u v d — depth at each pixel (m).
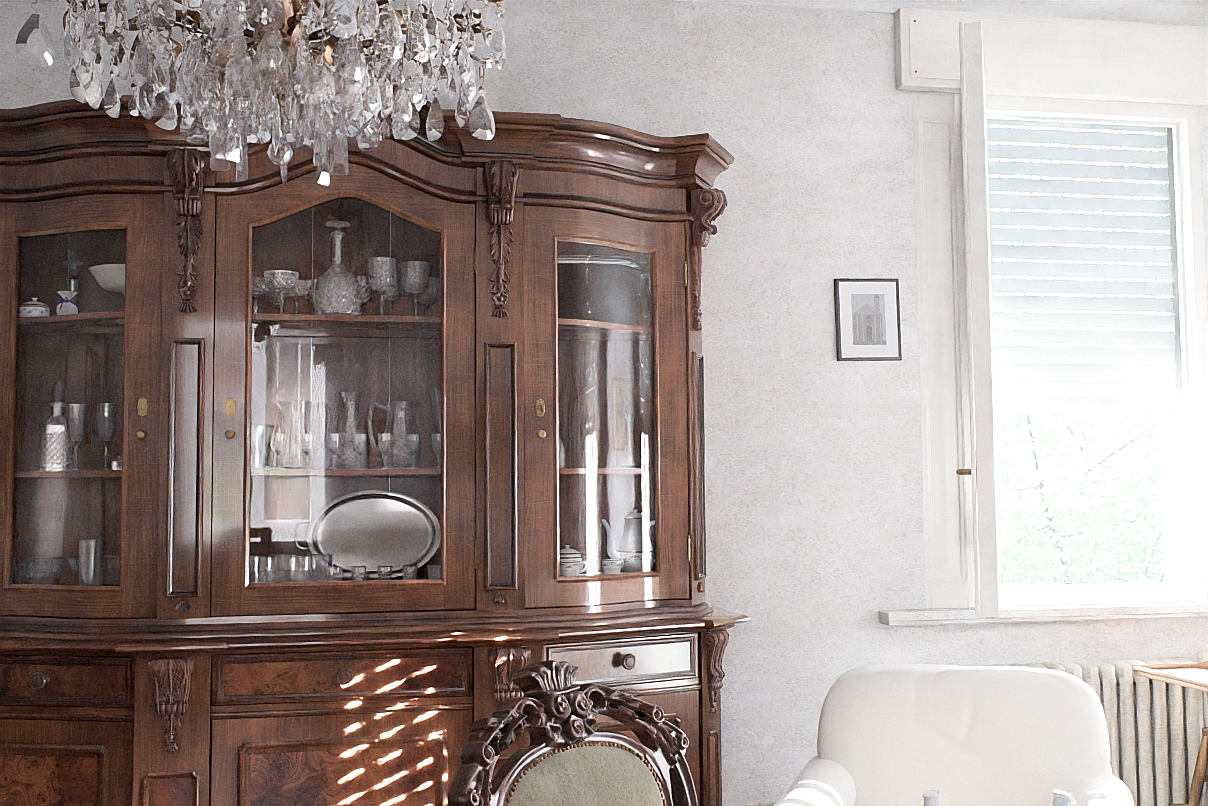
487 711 3.371
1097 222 4.575
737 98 4.192
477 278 3.516
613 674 3.539
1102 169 4.594
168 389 3.338
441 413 3.480
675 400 3.765
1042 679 3.351
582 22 4.115
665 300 3.782
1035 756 3.293
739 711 4.049
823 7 4.264
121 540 3.312
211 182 3.402
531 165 3.544
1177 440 4.591
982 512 3.427
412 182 3.495
